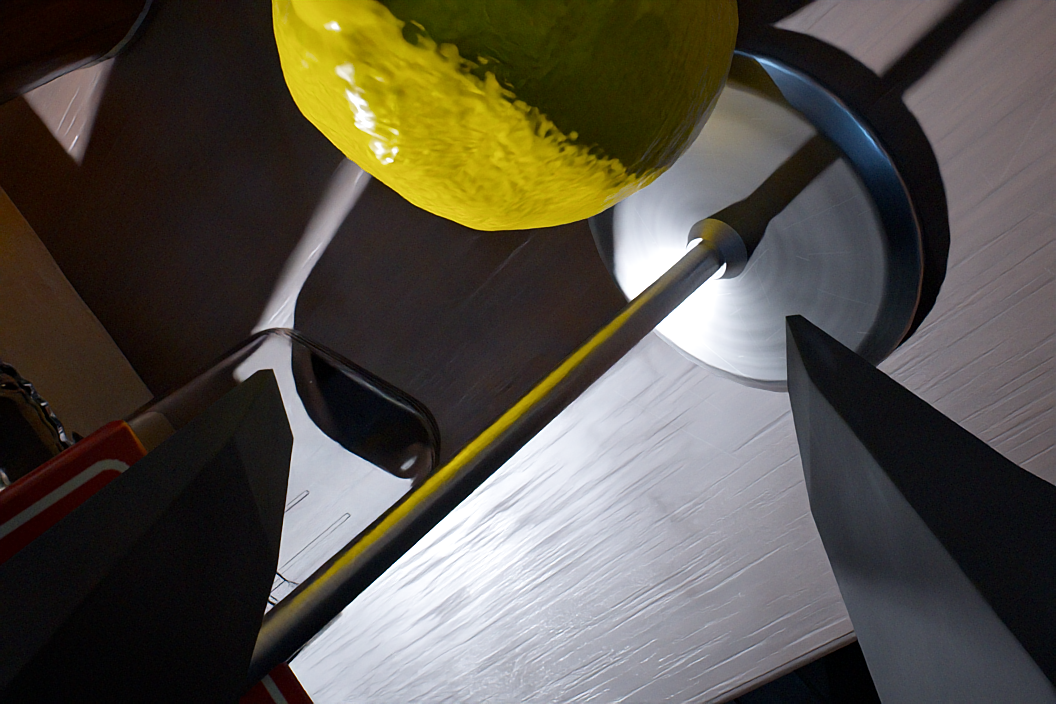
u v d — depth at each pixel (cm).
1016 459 24.2
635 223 25.5
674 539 29.6
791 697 142.6
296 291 33.3
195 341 36.5
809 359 13.1
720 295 24.8
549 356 29.5
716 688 30.8
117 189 35.7
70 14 29.1
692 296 25.3
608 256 26.5
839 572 13.0
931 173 22.9
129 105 34.0
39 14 28.3
